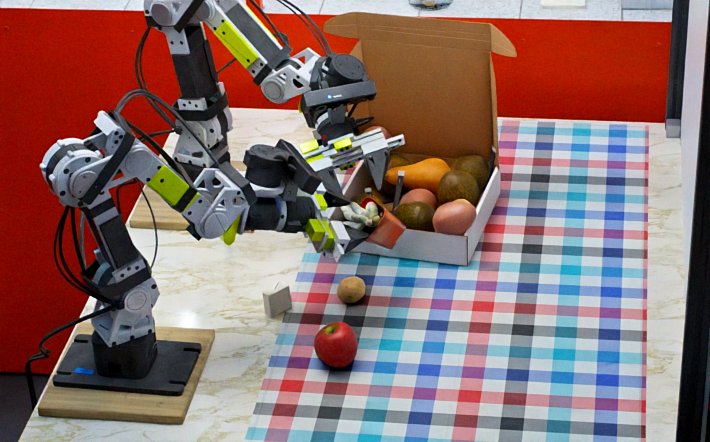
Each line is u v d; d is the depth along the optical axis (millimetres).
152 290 2603
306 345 2747
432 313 2810
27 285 3845
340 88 2814
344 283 2827
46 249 3783
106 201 2484
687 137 2976
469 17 3345
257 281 2911
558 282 2873
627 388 2621
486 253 2957
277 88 2890
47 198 3709
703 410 2161
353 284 2821
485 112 3018
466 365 2686
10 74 3551
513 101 3432
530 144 3274
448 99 3022
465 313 2806
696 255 2038
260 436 2556
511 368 2675
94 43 3485
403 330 2772
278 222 2670
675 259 2920
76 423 2601
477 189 2999
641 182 3139
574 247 2962
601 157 3222
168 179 2518
